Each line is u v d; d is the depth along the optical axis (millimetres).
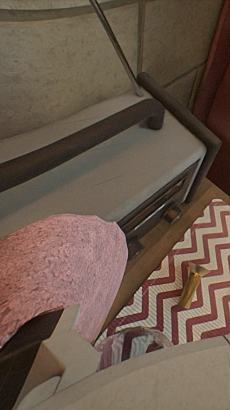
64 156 183
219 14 567
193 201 397
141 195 223
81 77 364
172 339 297
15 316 103
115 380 73
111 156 232
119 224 219
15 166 166
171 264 338
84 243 142
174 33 476
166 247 349
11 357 97
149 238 348
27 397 83
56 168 211
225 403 70
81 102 395
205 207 398
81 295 133
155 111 233
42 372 94
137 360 79
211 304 328
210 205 400
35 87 322
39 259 119
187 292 310
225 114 881
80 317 142
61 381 85
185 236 362
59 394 74
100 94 418
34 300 108
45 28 291
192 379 74
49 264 119
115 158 232
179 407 69
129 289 311
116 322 290
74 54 333
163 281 324
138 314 299
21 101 322
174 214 313
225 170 1076
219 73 748
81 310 139
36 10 282
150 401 69
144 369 76
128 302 302
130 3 358
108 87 422
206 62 675
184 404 69
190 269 326
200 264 349
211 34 596
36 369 97
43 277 115
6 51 282
